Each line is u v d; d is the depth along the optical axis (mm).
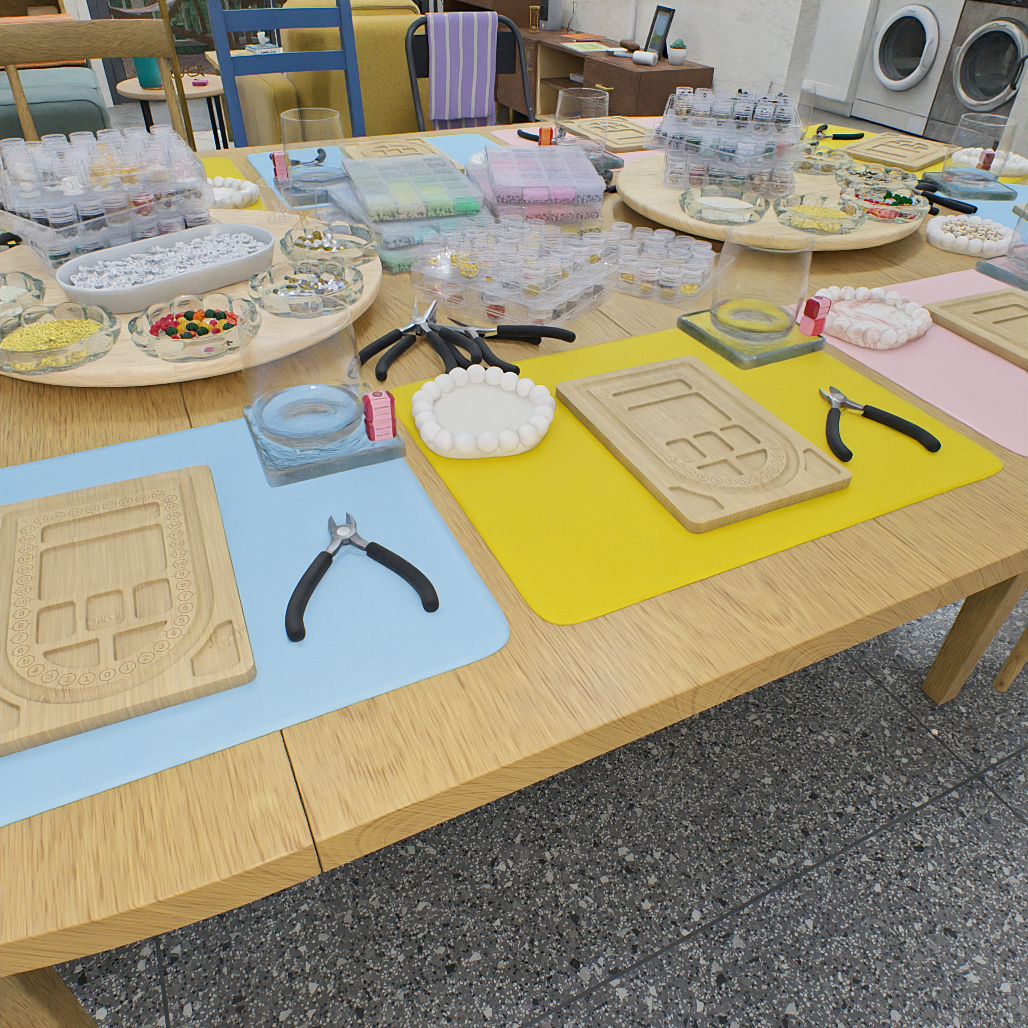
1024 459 588
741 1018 949
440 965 988
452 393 625
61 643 405
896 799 1190
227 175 1109
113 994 950
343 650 420
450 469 555
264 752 370
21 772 357
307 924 1023
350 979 972
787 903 1061
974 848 1130
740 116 949
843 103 5117
